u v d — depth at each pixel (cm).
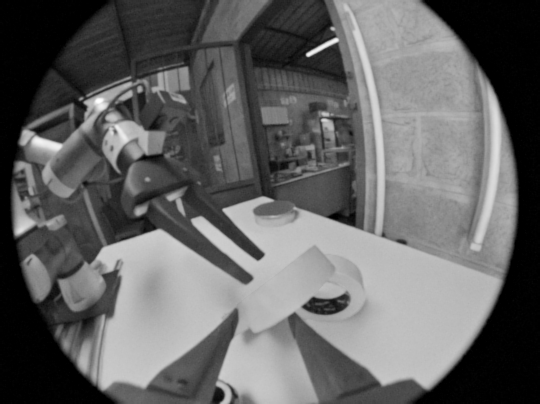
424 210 40.7
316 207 184.2
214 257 15.8
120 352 16.4
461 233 30.2
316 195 180.6
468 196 27.2
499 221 18.9
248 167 144.6
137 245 56.2
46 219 110.0
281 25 224.7
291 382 14.3
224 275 37.7
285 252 43.4
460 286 17.5
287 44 286.3
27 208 89.6
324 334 20.5
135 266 42.8
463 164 27.0
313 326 22.3
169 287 34.3
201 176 327.4
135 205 13.6
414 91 32.8
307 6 174.9
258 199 90.2
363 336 18.2
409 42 26.4
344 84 491.2
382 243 38.1
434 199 37.1
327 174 183.7
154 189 15.1
